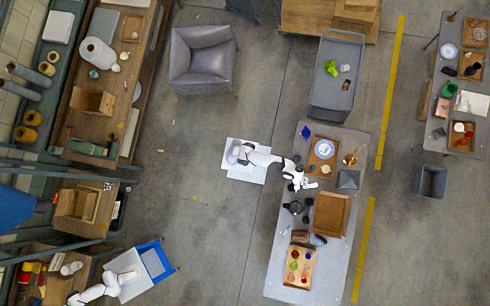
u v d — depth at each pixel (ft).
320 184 11.876
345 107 11.961
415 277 13.318
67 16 11.220
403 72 14.443
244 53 15.425
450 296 13.070
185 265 14.482
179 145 15.221
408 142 14.038
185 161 15.090
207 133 15.137
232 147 10.346
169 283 14.462
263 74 15.185
